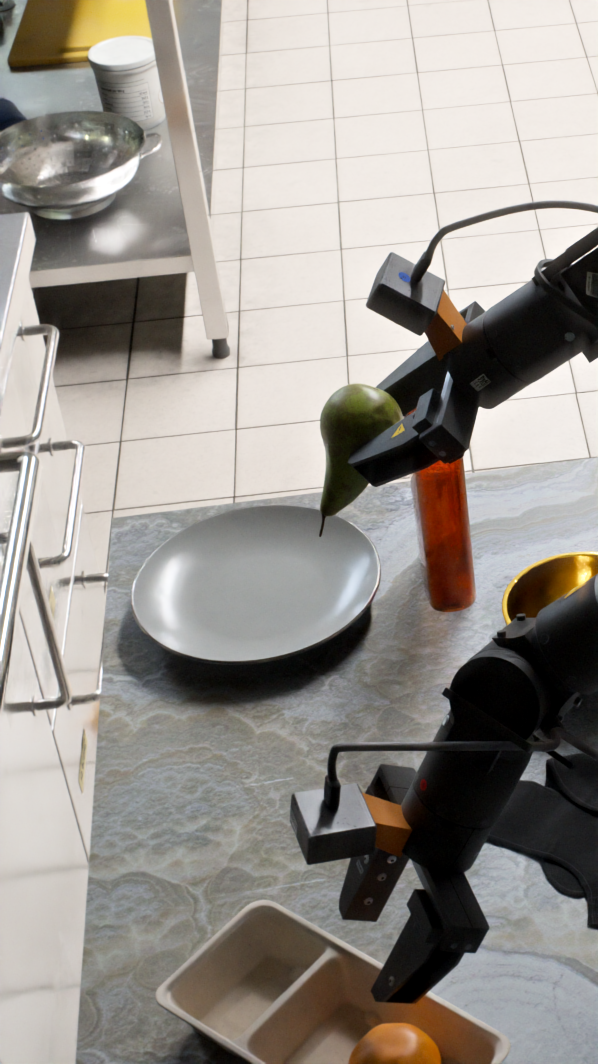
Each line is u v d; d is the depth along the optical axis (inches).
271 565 67.38
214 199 147.48
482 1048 50.09
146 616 64.62
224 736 61.12
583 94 177.03
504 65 182.60
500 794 46.96
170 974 53.65
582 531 68.77
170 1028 52.19
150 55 152.17
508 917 54.81
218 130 157.42
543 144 169.31
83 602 94.41
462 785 46.58
